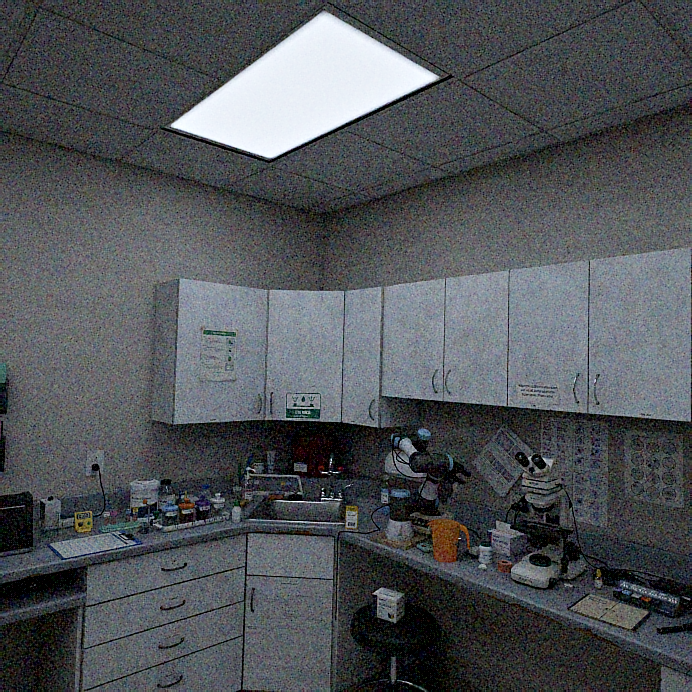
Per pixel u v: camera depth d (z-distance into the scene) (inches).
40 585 85.87
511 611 101.98
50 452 104.25
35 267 102.94
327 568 103.74
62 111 90.64
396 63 74.52
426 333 103.89
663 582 77.45
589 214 94.35
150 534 96.24
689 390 70.43
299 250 143.86
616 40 67.27
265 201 137.03
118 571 89.02
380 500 125.01
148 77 79.03
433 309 102.88
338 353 121.75
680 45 68.24
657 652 60.85
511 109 86.19
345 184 123.50
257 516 111.30
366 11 63.00
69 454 106.45
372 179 119.75
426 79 78.45
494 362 92.40
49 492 104.05
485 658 105.67
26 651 101.21
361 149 103.31
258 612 104.20
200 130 97.81
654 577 82.27
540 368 86.07
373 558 110.48
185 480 122.15
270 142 102.30
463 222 114.38
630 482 87.28
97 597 86.83
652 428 85.29
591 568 85.34
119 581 89.11
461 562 86.45
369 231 135.86
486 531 103.32
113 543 90.57
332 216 147.07
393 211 129.91
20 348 101.15
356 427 136.13
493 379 92.39
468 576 80.71
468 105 84.88
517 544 90.77
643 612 69.48
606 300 78.87
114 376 112.24
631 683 85.87
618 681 87.32
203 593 98.84
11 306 100.27
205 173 118.72
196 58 73.76
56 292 105.27
